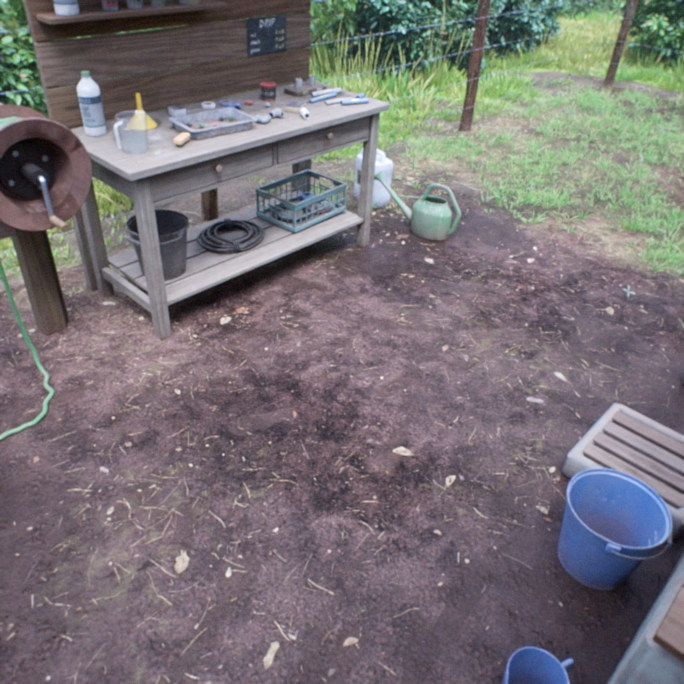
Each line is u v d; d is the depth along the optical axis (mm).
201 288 2829
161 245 2726
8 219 2196
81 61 2536
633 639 1638
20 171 2224
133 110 2794
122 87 2710
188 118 2719
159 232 2944
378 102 3181
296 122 2849
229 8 2918
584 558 1828
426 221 3666
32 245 2538
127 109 2771
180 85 2909
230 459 2237
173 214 2898
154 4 2644
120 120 2751
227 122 2791
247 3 2976
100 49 2570
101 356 2672
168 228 2938
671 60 7825
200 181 2570
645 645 1146
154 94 2834
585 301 3237
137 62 2709
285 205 3246
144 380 2559
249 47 3088
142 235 2491
